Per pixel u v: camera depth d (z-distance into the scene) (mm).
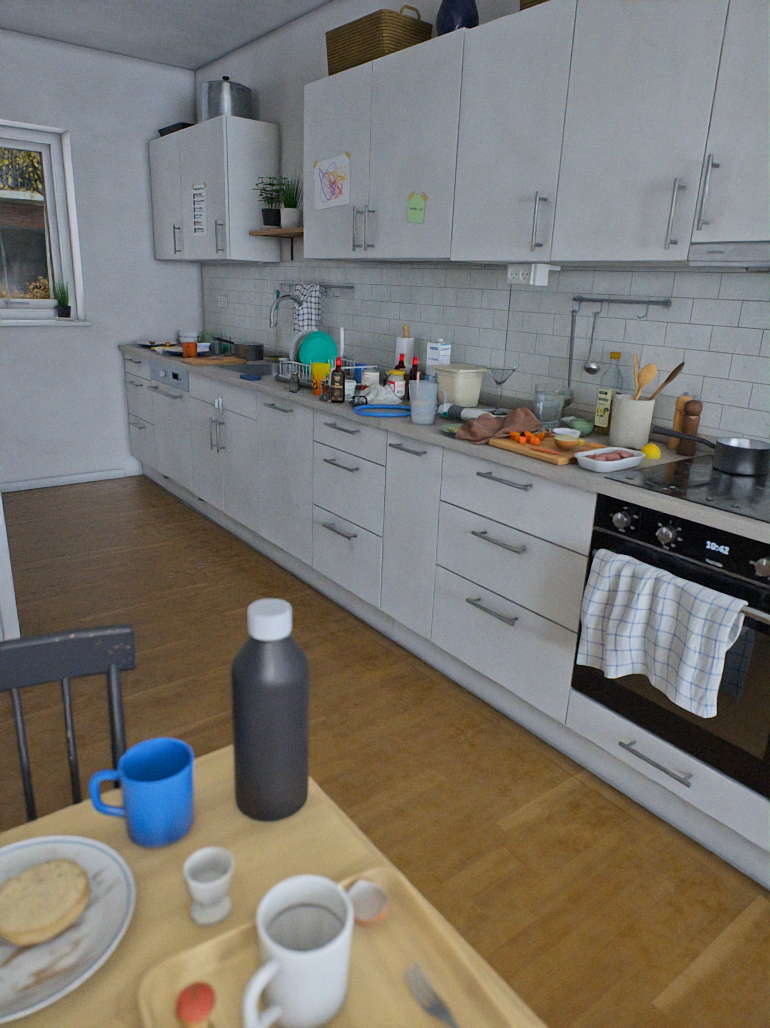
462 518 2255
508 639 2174
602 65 1892
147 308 4694
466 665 2464
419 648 2669
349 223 2893
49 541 3679
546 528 1980
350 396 2729
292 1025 593
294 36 3554
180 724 2224
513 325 2701
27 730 2165
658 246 1847
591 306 2411
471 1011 621
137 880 748
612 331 2361
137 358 4470
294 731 809
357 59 2759
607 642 1772
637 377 2210
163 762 837
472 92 2266
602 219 1965
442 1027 607
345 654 2682
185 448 4059
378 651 2713
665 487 1730
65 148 4257
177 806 781
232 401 3465
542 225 2130
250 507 3492
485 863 1735
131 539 3752
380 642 2782
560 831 1847
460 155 2350
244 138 3695
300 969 570
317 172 3013
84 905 695
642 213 1868
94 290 4466
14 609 2371
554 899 1640
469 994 631
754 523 1494
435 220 2491
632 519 1752
